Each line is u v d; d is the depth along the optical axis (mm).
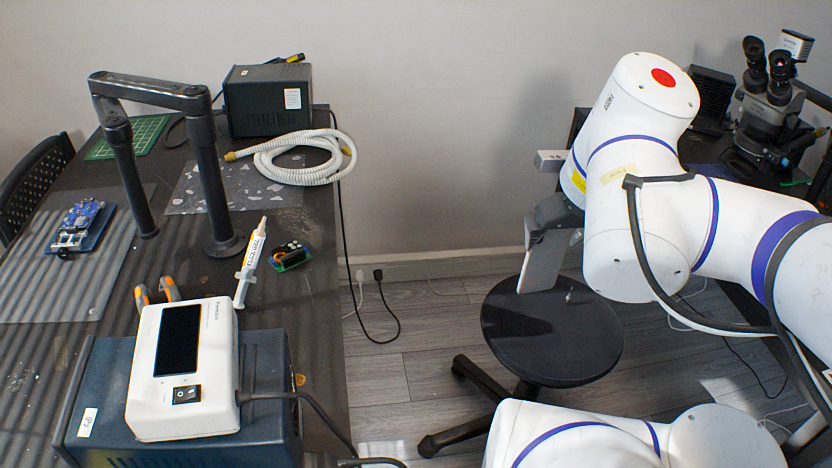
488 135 1549
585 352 956
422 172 1597
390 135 1495
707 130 1332
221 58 1257
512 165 1636
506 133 1555
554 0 1299
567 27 1356
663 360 1548
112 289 700
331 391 589
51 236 793
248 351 439
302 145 1115
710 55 1471
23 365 560
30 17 1056
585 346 970
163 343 382
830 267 255
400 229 1730
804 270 280
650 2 1332
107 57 1182
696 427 449
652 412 1377
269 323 674
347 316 1665
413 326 1648
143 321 401
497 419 517
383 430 1319
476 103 1472
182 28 1183
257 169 1016
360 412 1363
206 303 425
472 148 1570
